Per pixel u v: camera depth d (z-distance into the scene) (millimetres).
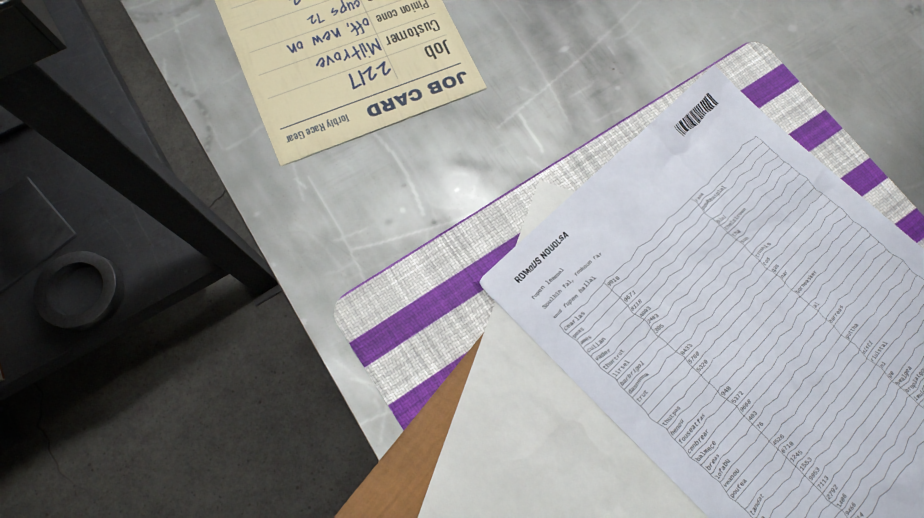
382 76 395
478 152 382
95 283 1033
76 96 588
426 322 348
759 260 365
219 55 395
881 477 328
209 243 954
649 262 359
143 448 1166
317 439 1183
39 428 1169
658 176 378
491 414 331
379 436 331
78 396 1189
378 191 372
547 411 332
